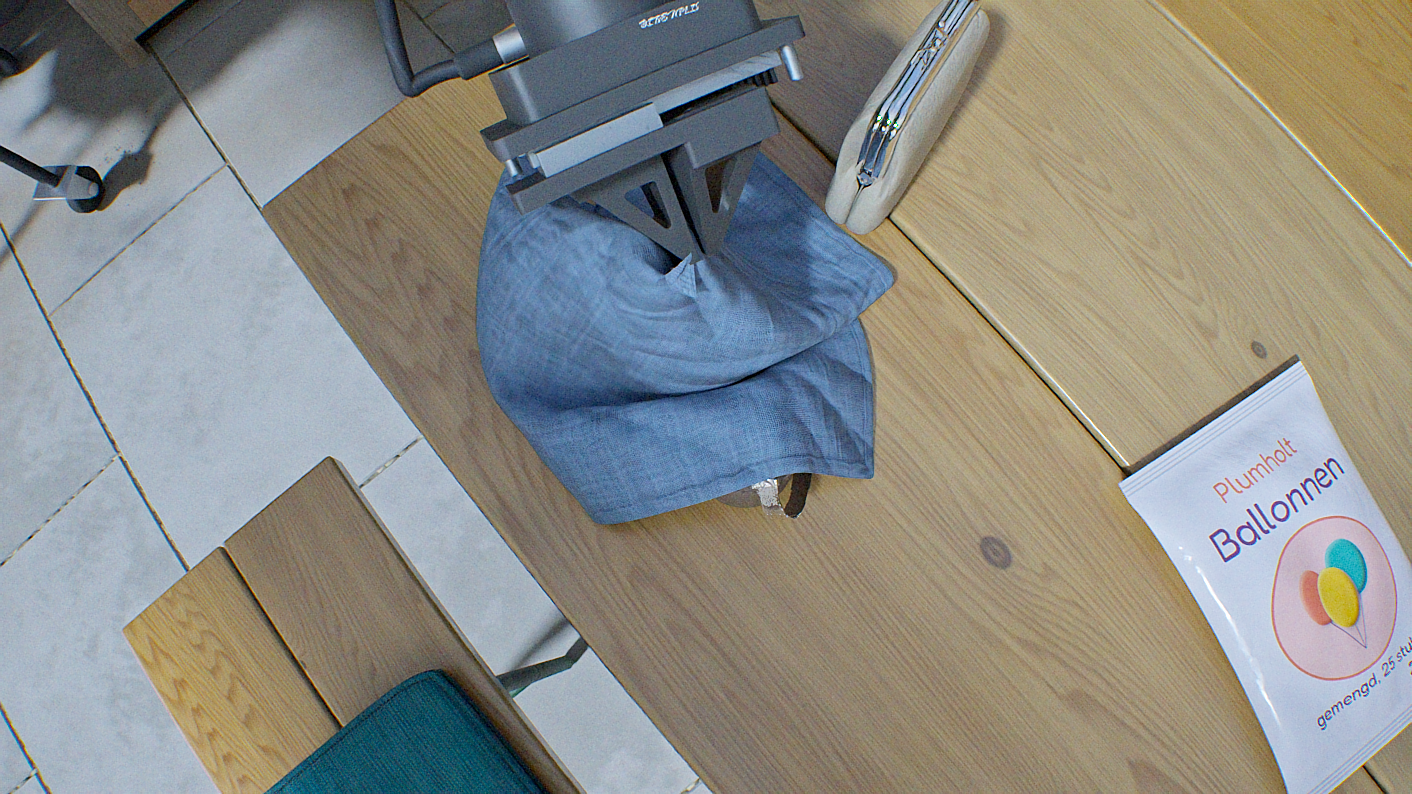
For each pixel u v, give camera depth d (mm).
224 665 663
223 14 1365
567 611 380
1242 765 360
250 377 1209
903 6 450
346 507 692
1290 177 428
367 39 1339
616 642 376
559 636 1127
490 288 377
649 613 379
